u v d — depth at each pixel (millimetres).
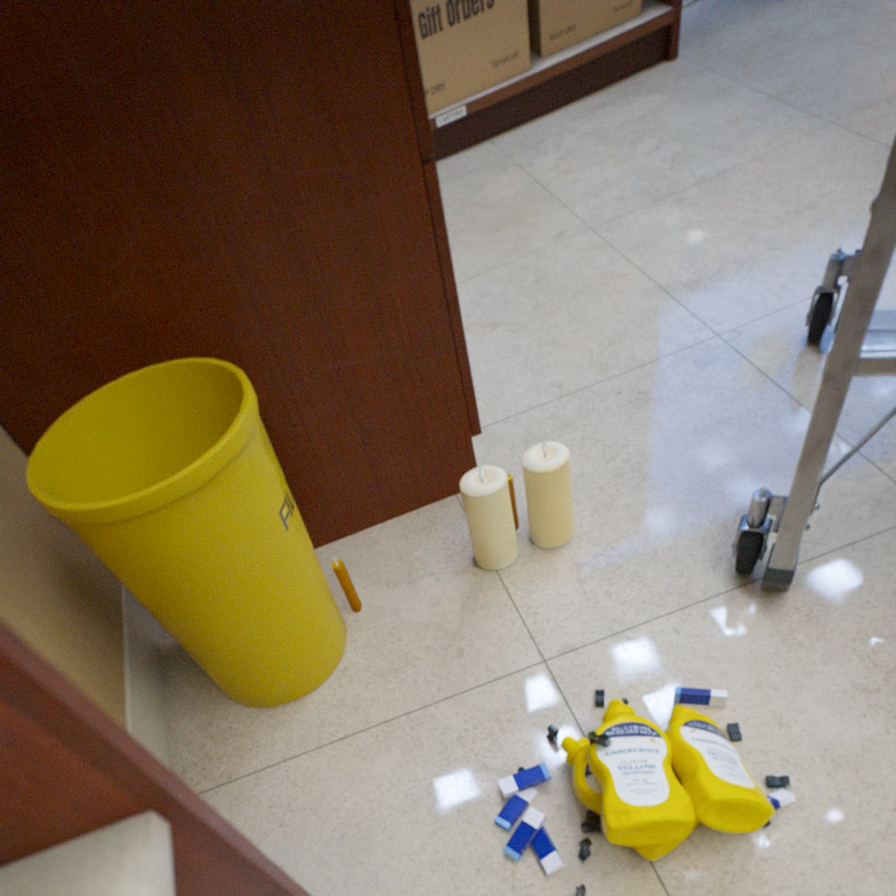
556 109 2021
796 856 744
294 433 1022
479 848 832
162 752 1002
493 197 1813
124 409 841
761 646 895
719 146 1667
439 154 2017
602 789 738
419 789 894
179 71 699
